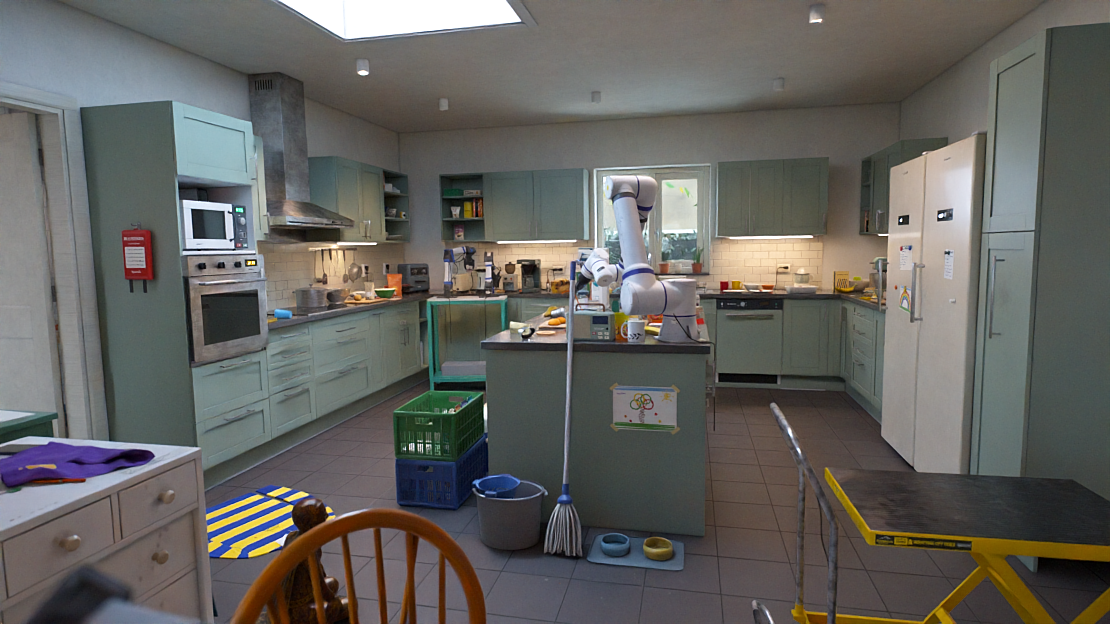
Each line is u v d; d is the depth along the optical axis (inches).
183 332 130.53
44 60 123.60
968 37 157.65
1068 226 93.08
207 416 135.28
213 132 136.94
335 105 219.97
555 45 158.70
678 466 112.41
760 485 136.24
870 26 148.50
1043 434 96.54
